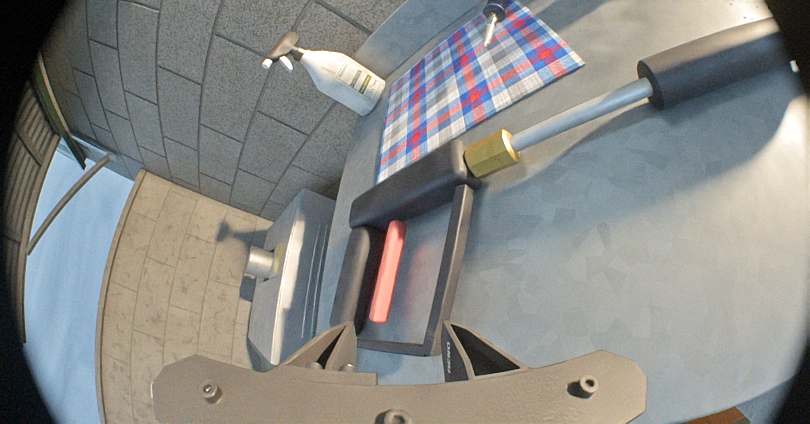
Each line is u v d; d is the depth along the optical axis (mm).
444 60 352
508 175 201
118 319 621
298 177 1060
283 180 1083
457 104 285
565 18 191
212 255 1201
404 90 420
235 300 1233
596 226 134
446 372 95
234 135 779
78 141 470
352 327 103
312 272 775
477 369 95
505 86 232
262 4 361
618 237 120
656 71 85
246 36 430
